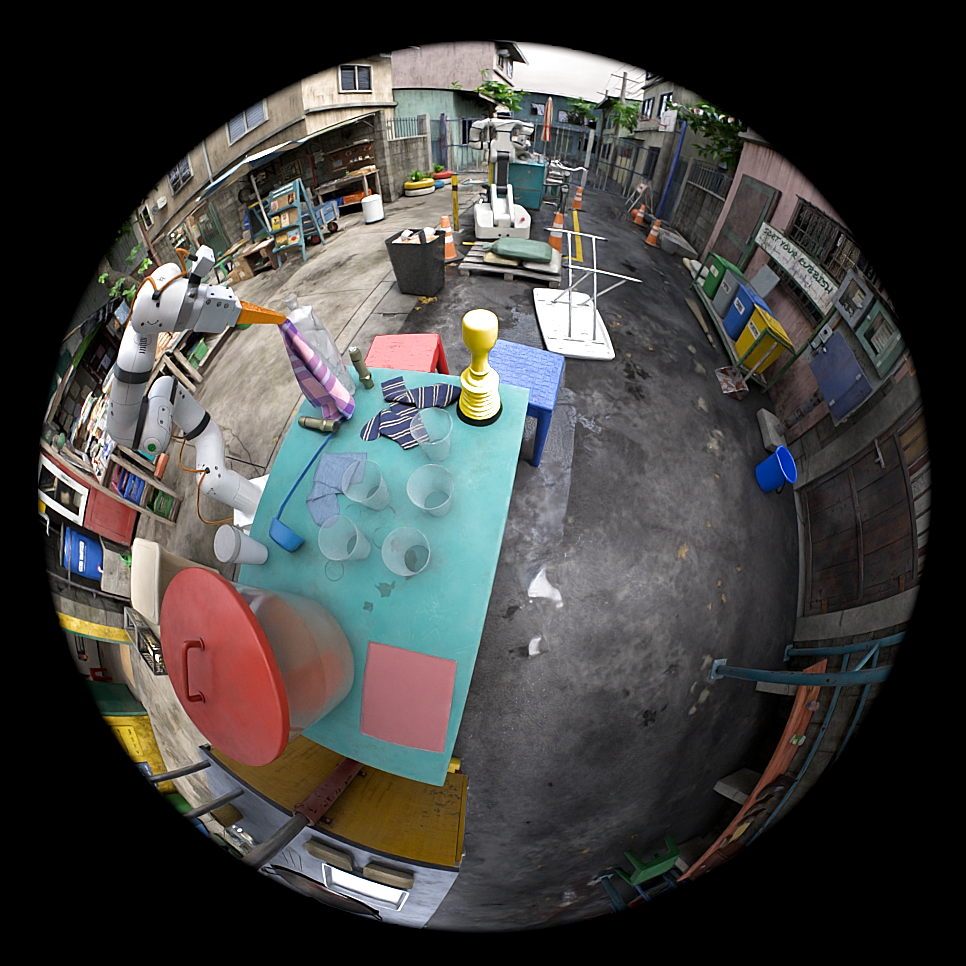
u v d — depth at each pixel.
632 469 1.414
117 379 0.118
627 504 1.349
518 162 1.656
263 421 1.500
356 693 0.430
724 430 1.539
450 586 0.514
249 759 0.152
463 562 0.529
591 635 1.137
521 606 1.186
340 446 0.608
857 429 0.646
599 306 1.903
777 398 1.616
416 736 0.403
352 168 2.326
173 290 0.131
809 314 0.898
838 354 0.547
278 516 0.512
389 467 0.591
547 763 0.902
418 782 0.586
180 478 1.354
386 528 0.548
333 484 0.570
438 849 0.265
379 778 0.548
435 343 1.127
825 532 0.991
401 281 1.784
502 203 1.924
